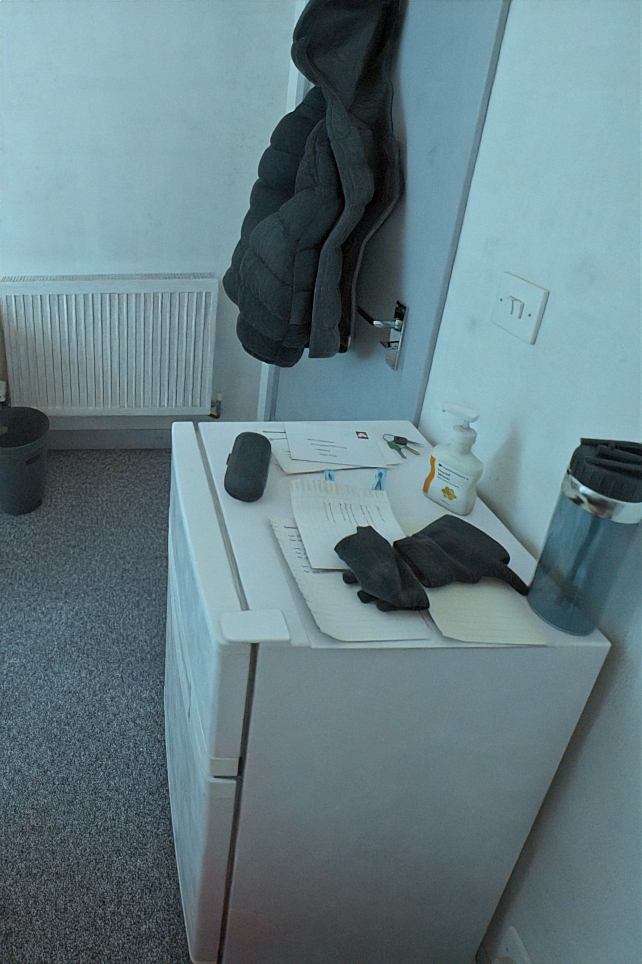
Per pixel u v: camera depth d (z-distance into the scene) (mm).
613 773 679
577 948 737
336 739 723
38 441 1898
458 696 690
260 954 924
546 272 771
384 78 1152
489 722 706
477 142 901
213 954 928
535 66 784
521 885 838
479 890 845
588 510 613
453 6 969
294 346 1232
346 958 924
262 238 1199
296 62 1140
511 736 715
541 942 800
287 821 789
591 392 702
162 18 1780
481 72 876
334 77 1138
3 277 2069
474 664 669
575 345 725
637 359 640
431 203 1045
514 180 828
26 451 1878
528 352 806
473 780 749
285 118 1215
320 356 1125
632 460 600
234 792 767
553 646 650
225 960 932
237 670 681
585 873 723
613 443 611
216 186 1969
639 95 632
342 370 1457
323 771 747
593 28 690
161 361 2120
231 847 833
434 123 1031
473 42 893
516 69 820
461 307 958
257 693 694
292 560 766
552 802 775
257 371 2233
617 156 661
